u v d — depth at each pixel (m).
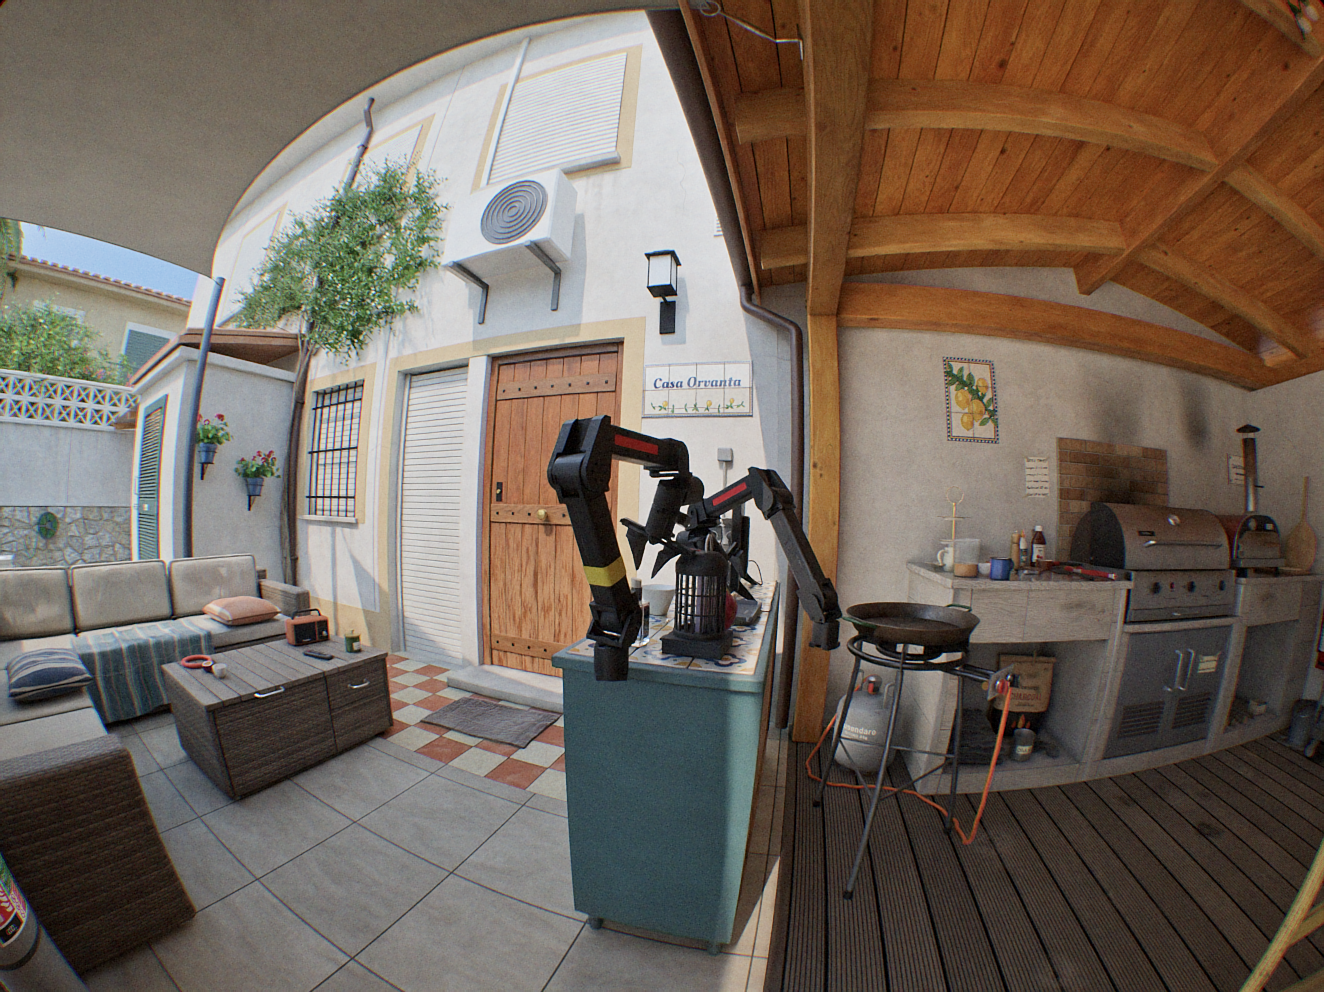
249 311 3.704
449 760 1.760
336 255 3.050
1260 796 0.583
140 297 5.265
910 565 2.077
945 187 1.387
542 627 2.788
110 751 0.452
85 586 1.208
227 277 4.172
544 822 1.422
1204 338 1.375
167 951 0.349
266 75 0.604
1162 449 1.674
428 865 1.088
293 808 1.156
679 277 2.466
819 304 1.933
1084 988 0.412
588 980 0.755
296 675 1.451
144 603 1.579
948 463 2.100
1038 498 1.958
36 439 2.324
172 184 0.879
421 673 2.761
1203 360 1.393
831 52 0.614
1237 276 0.971
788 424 2.322
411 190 3.009
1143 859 0.724
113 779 0.432
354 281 2.879
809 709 2.086
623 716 0.878
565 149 2.652
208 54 0.408
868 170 1.352
